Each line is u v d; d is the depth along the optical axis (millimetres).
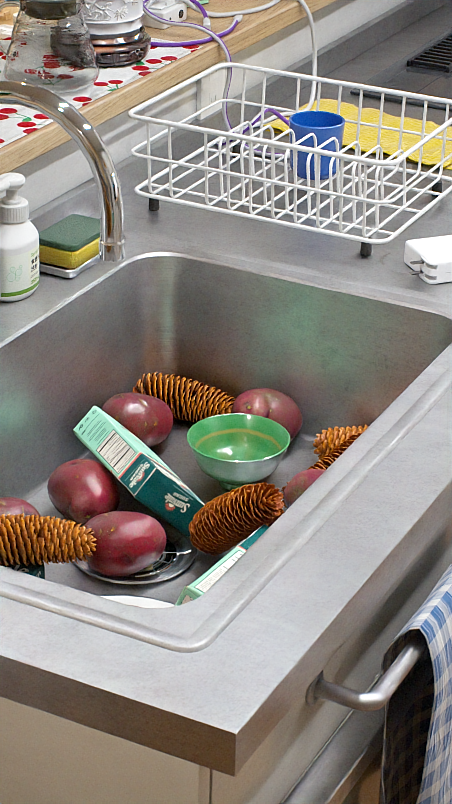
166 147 2413
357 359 2101
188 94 2464
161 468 1933
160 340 2207
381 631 1706
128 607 1485
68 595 1499
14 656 1423
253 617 1481
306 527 1602
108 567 1847
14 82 1754
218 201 2330
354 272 2132
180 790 1392
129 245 2183
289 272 2121
